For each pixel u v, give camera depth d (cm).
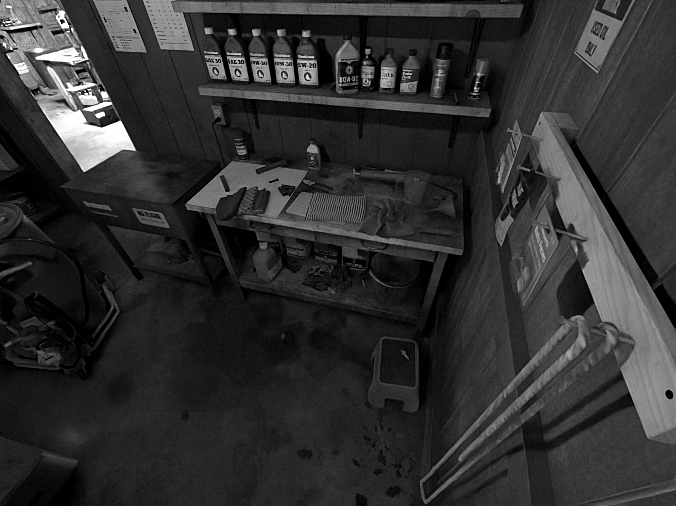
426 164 176.8
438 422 147.4
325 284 200.1
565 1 83.6
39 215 291.6
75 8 168.8
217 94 156.2
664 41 43.7
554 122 66.2
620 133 49.9
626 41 52.8
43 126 248.6
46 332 159.0
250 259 226.0
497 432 77.7
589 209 44.7
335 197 161.9
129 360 195.1
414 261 185.2
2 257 146.6
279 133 188.1
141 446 160.6
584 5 71.5
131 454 158.1
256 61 148.3
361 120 168.2
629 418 38.2
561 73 77.8
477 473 86.4
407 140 170.2
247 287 214.8
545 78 88.4
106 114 493.4
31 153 263.7
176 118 200.4
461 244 136.0
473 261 137.4
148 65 180.3
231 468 153.0
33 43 590.3
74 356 183.1
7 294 152.5
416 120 161.7
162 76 182.8
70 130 461.9
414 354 171.3
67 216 306.4
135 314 220.4
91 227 293.1
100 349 201.0
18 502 144.6
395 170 183.4
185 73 177.7
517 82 117.5
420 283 204.8
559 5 87.6
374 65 137.7
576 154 62.9
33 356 182.8
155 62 177.9
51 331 162.0
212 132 200.4
